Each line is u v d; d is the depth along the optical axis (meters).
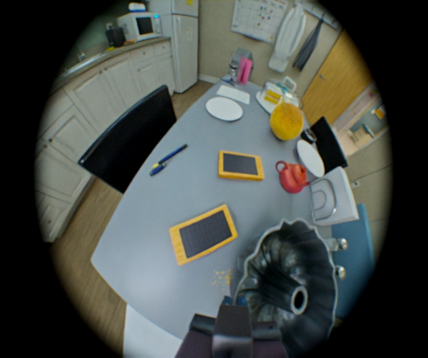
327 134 0.440
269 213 0.259
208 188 0.271
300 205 0.279
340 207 0.182
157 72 1.169
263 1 0.784
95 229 0.693
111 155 0.238
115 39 0.597
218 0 0.948
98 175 0.213
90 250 0.601
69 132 0.488
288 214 0.262
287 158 0.360
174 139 0.329
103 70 0.567
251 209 0.259
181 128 0.355
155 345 0.157
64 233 0.569
